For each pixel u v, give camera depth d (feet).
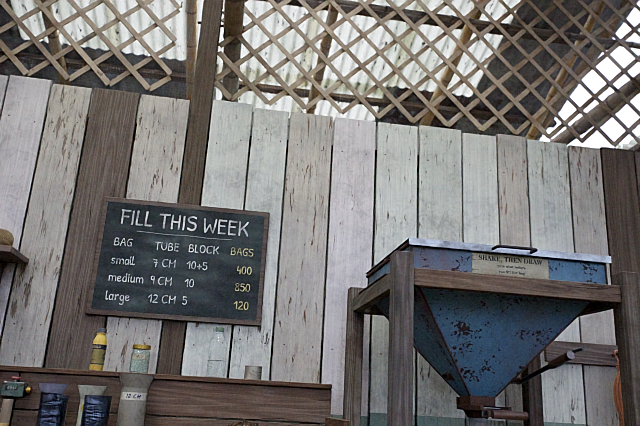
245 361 8.178
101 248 8.234
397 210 9.117
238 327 8.285
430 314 6.642
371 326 8.771
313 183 9.025
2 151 8.440
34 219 8.257
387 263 7.385
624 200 9.773
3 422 6.335
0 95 8.652
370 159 9.276
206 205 8.680
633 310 6.440
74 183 8.475
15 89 8.709
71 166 8.532
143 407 7.074
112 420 7.304
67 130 8.664
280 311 8.432
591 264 6.766
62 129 8.657
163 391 7.480
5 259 7.860
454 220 9.216
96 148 8.659
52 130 8.630
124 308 8.068
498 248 6.583
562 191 9.641
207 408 7.505
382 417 8.257
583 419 8.685
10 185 8.331
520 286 6.358
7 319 7.862
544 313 6.743
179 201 8.638
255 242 8.586
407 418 5.771
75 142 8.634
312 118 9.312
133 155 8.714
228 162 8.908
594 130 10.160
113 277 8.154
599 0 10.928
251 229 8.629
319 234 8.824
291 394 7.705
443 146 9.532
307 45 9.754
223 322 8.219
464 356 6.806
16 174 8.384
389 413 5.858
